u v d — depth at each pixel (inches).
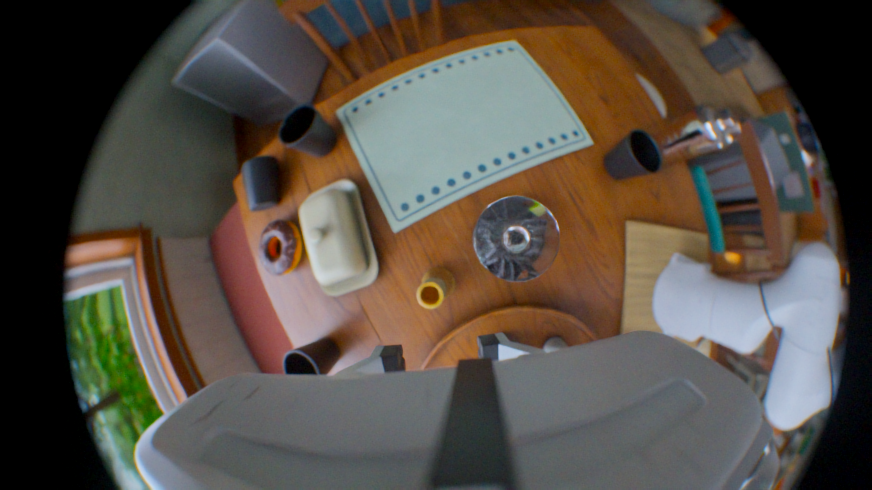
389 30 33.94
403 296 15.08
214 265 27.29
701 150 7.58
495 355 4.49
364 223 13.70
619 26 29.19
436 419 2.04
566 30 10.73
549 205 13.94
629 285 14.25
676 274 12.70
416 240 14.47
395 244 14.53
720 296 8.30
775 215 7.74
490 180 13.58
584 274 14.64
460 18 33.11
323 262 12.37
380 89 12.38
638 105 11.98
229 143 34.23
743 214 29.40
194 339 19.54
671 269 13.36
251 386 2.41
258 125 37.54
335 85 37.33
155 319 12.93
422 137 13.12
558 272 14.65
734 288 7.36
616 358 2.60
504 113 12.71
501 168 13.42
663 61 30.63
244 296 27.79
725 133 5.14
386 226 14.34
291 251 13.29
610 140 12.87
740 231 33.55
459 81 12.27
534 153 13.18
